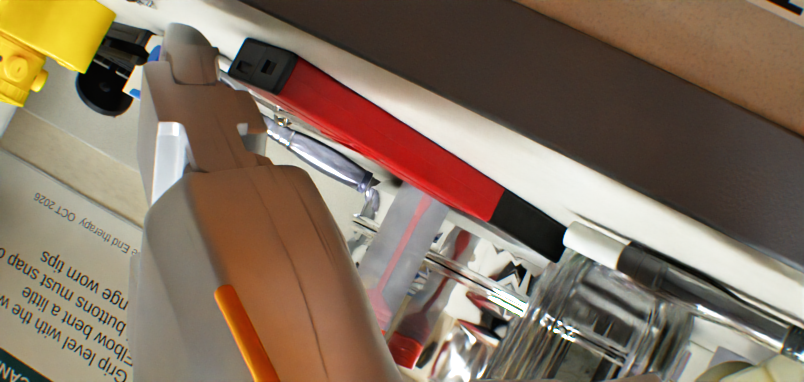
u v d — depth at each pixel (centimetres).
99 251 86.2
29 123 89.3
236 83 50.1
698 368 74.9
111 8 55.5
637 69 29.5
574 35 30.0
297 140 70.9
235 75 39.2
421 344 56.6
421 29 30.9
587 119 29.6
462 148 39.5
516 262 56.4
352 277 24.5
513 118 30.0
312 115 38.5
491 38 30.5
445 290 57.0
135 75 52.7
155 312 25.8
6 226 88.1
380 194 62.1
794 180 28.3
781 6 30.5
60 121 87.0
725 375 48.3
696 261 36.7
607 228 40.3
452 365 55.9
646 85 29.4
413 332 56.9
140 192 86.5
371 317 24.1
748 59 30.5
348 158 71.6
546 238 46.2
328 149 71.2
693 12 31.0
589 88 29.7
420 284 57.6
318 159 70.9
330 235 25.1
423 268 57.9
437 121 36.1
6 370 86.2
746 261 31.4
